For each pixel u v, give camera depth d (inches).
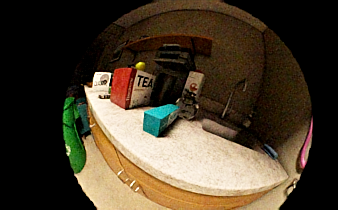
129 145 2.86
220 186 2.42
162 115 4.27
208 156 4.29
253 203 4.64
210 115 18.84
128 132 3.56
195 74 12.04
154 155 3.07
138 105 7.51
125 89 4.95
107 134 3.13
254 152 6.74
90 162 10.29
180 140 4.93
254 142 11.20
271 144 9.74
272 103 11.82
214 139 6.76
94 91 5.92
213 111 23.92
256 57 13.46
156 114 4.09
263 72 14.90
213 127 19.55
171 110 5.82
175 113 6.70
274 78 9.83
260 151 8.66
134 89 5.87
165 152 3.52
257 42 9.15
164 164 2.85
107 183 10.86
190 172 2.89
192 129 7.18
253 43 10.56
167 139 4.54
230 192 2.40
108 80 8.03
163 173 2.58
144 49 19.50
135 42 12.36
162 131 4.82
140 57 22.51
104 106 4.39
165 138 4.55
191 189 2.68
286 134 5.85
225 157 4.62
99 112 3.34
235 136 18.70
